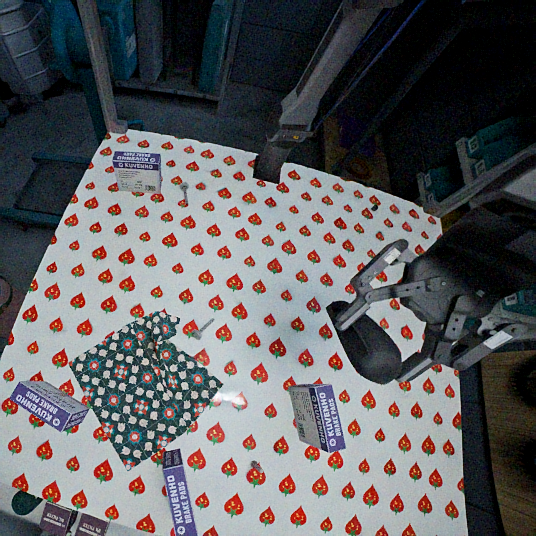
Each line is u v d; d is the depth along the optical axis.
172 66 1.670
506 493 0.586
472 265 0.153
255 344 0.444
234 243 0.500
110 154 0.567
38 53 0.589
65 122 1.672
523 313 0.578
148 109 1.711
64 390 0.419
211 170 0.554
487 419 0.655
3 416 0.405
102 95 0.493
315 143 1.643
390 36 1.061
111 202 0.526
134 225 0.509
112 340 0.442
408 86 0.756
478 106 0.900
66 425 0.329
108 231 0.505
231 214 0.520
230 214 0.520
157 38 1.385
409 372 0.195
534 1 0.611
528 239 0.123
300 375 0.429
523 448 0.576
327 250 0.500
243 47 1.588
